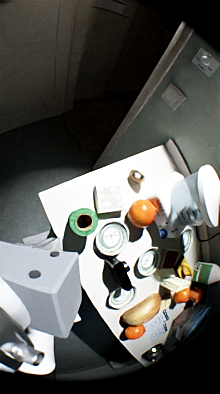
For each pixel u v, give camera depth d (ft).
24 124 4.585
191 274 0.793
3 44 1.316
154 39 1.752
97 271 0.944
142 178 1.089
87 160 4.491
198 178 0.595
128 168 1.241
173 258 0.944
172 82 0.836
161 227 0.980
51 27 1.281
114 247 0.987
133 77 4.125
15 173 4.078
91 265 0.956
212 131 0.684
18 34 1.194
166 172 1.307
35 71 2.584
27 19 0.836
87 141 4.723
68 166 4.356
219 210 0.473
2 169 4.058
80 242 1.003
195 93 0.651
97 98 5.306
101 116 5.211
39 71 2.635
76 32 1.601
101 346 2.262
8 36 1.135
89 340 2.441
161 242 1.070
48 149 4.446
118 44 2.375
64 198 1.087
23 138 4.465
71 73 3.159
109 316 0.795
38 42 1.660
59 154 4.440
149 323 0.728
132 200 1.154
